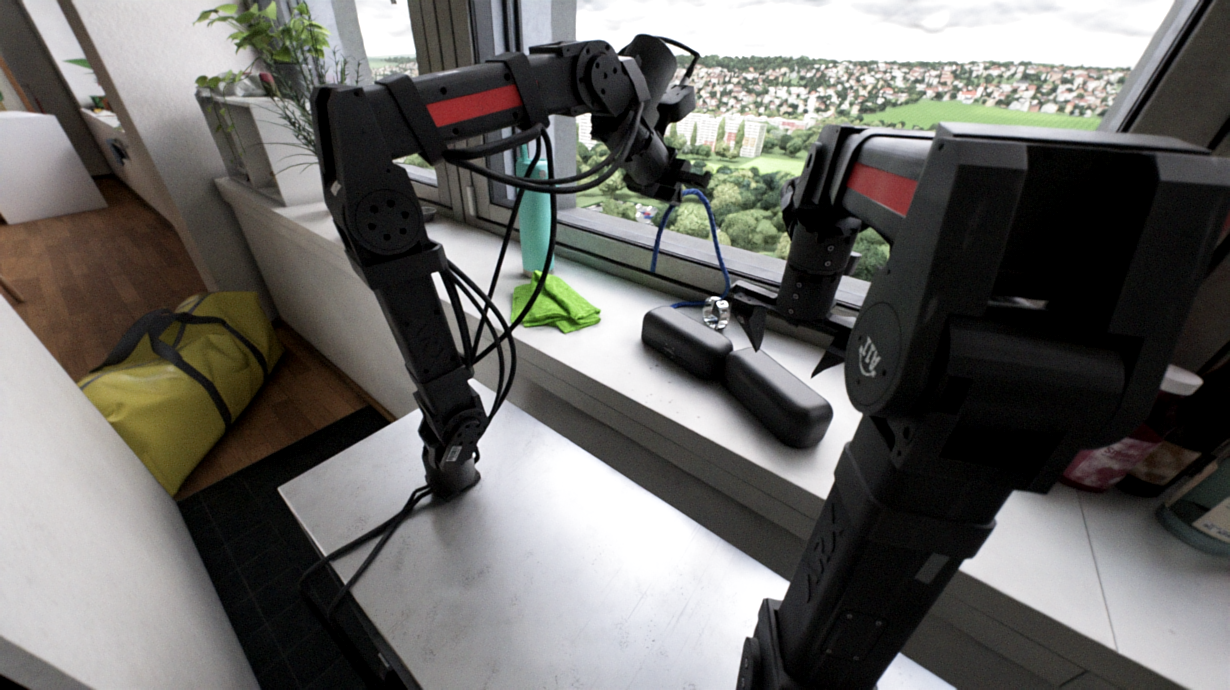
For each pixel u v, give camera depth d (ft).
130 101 4.492
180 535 3.245
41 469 1.714
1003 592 1.242
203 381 4.231
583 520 1.679
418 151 1.096
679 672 1.255
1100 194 0.491
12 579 1.142
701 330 2.124
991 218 0.479
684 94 1.667
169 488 3.836
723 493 1.912
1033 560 1.331
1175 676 1.068
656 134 1.660
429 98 1.052
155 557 2.379
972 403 0.515
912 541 0.638
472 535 1.604
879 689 1.236
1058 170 0.489
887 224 0.736
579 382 2.146
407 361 1.421
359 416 4.916
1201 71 1.277
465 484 1.746
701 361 2.024
